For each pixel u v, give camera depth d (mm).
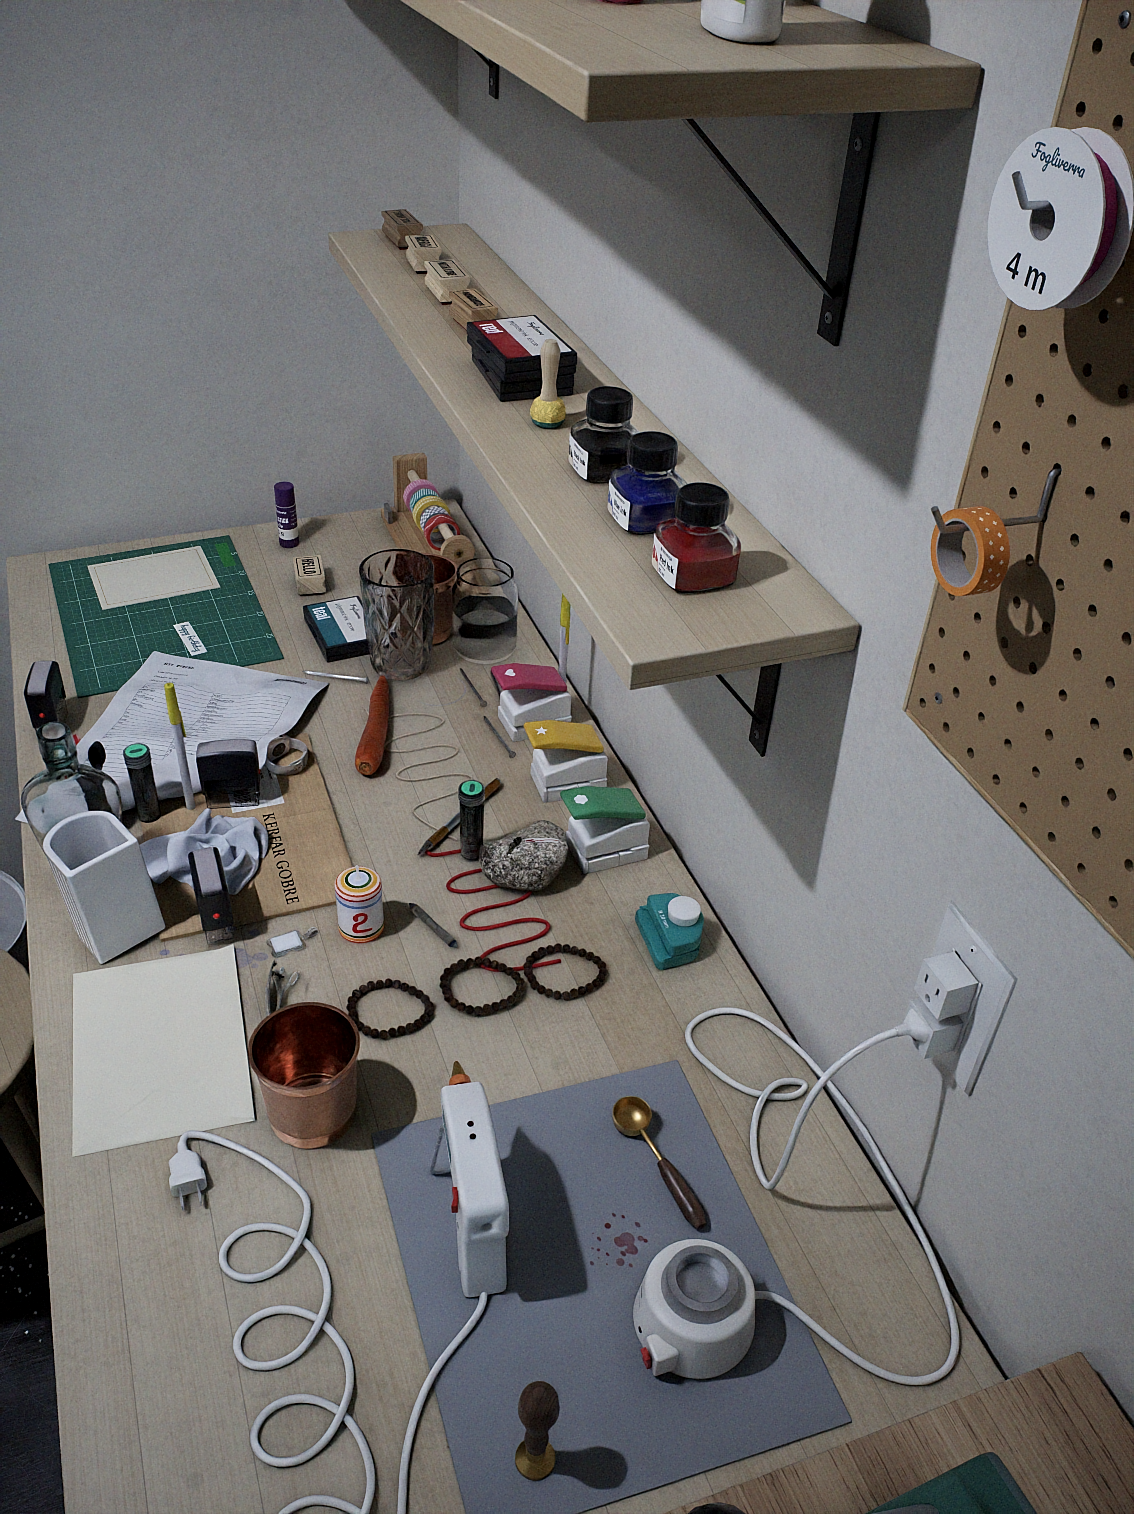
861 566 854
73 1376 817
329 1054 989
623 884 1192
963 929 810
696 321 1015
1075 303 549
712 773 1150
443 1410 809
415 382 1673
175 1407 805
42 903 1141
